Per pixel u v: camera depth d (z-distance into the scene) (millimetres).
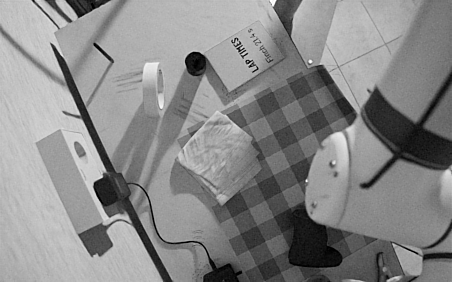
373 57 1483
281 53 664
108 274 447
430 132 216
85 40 673
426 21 198
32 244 315
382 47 1485
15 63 467
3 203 300
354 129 283
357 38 1486
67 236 393
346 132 298
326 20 1476
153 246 723
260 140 664
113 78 670
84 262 401
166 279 688
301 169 662
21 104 433
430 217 271
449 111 202
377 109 250
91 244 445
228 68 663
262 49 664
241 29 674
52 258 337
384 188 258
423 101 211
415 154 230
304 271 654
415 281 332
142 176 663
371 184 250
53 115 531
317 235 588
